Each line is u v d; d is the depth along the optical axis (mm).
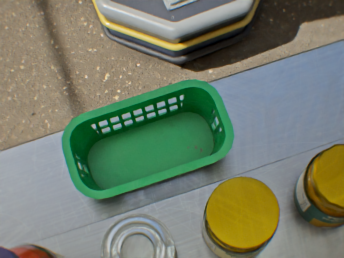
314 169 604
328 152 607
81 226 744
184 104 763
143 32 1527
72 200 755
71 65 1708
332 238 691
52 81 1696
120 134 775
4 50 1734
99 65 1703
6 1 1785
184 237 700
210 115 754
